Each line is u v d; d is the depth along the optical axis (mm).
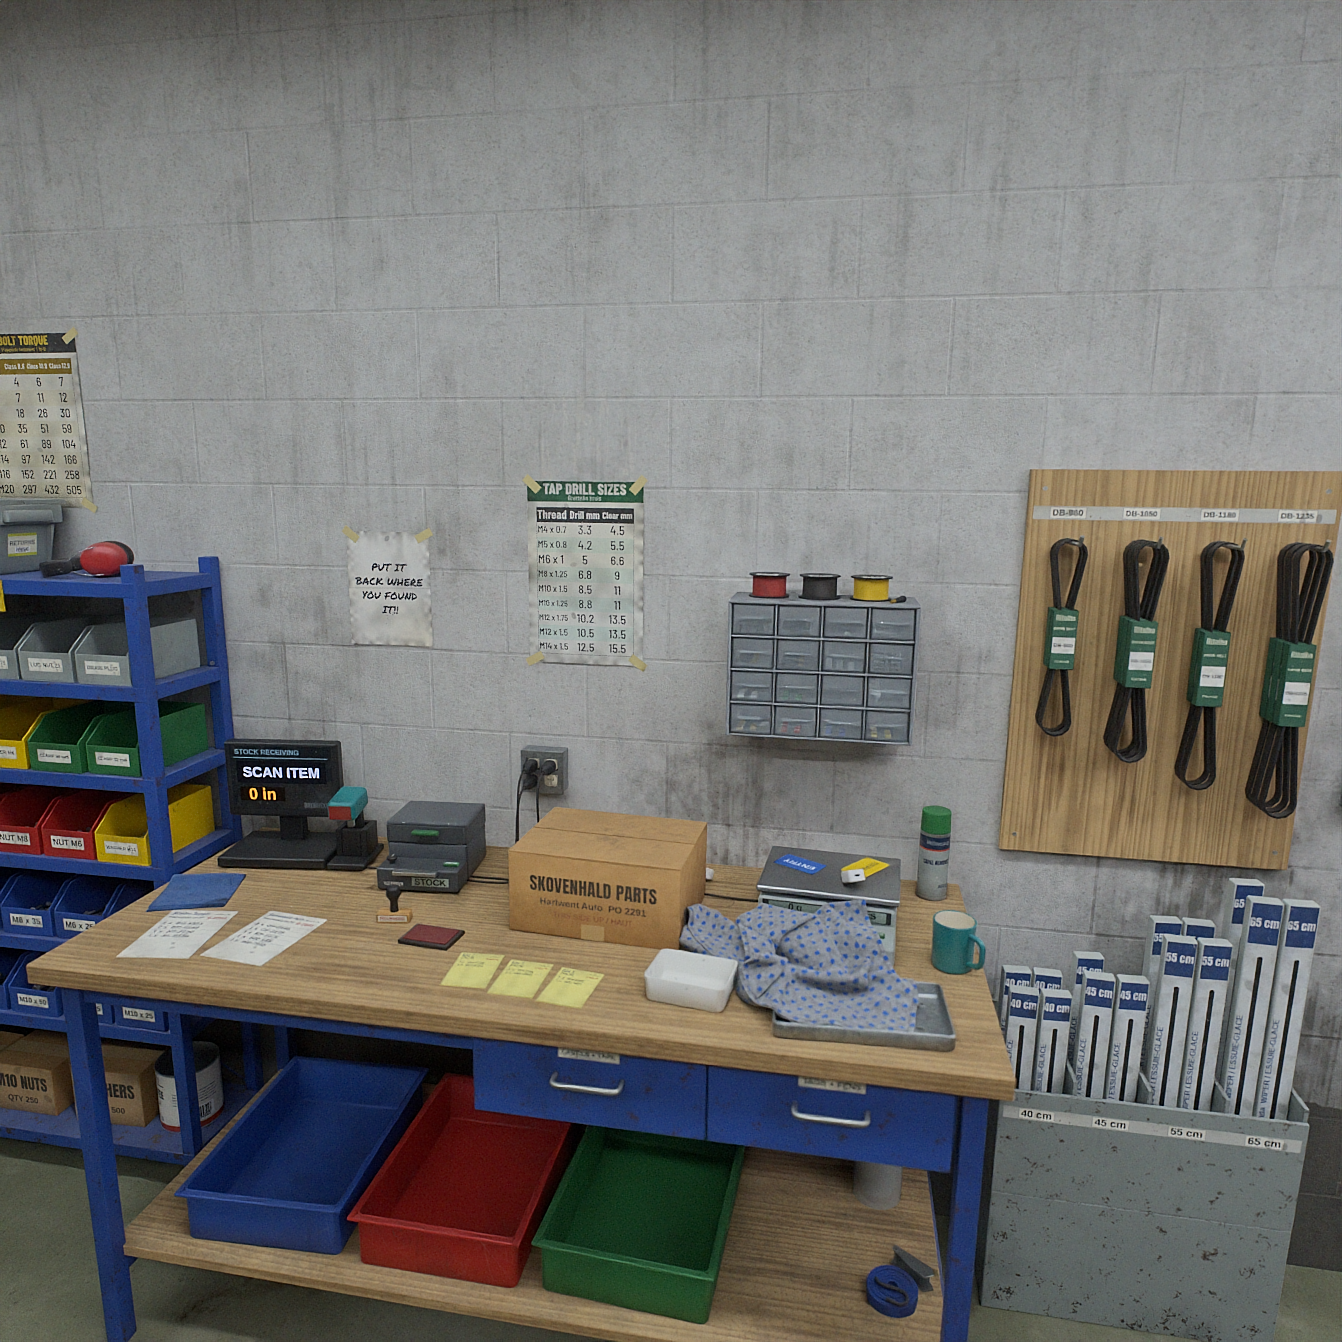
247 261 2186
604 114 1982
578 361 2093
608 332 2069
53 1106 2490
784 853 2084
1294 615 1827
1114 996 1968
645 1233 1989
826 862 2036
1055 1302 2049
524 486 2172
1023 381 1937
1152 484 1911
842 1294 1848
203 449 2300
